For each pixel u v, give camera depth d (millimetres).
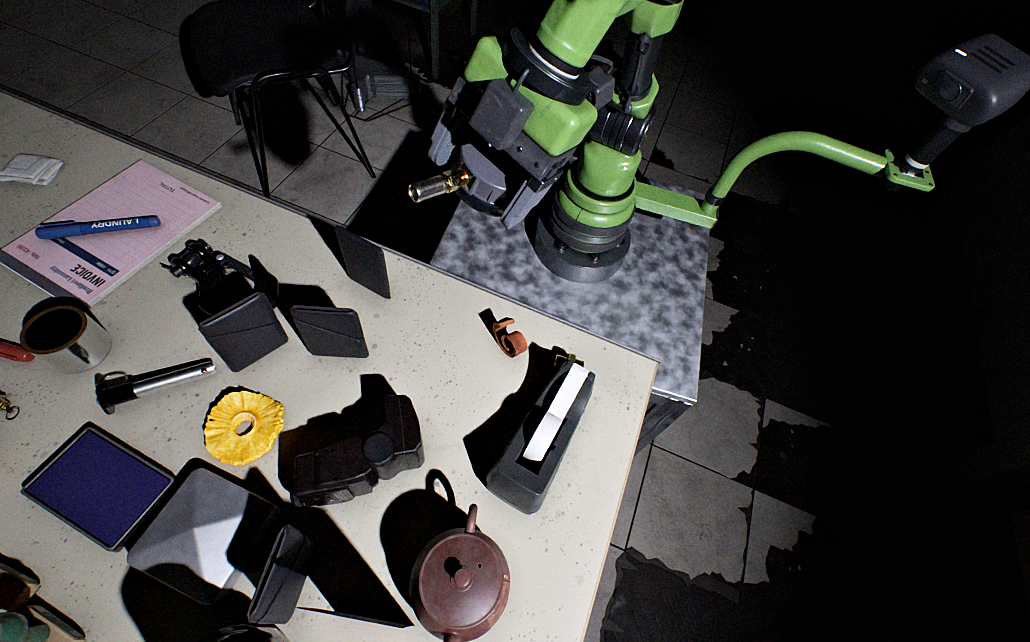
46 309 526
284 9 1731
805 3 3358
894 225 2219
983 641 1334
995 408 1578
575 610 474
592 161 736
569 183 782
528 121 349
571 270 864
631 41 546
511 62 330
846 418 1660
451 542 423
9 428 503
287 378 566
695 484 1474
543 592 480
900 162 643
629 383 614
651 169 2232
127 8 2426
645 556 1350
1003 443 1461
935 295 2023
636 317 864
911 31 3316
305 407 550
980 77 489
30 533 457
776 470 1534
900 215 2262
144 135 1979
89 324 527
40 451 495
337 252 670
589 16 309
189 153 1955
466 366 600
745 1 3267
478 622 395
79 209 649
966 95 498
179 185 689
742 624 1294
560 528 513
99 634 423
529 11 2875
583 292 880
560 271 879
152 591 444
